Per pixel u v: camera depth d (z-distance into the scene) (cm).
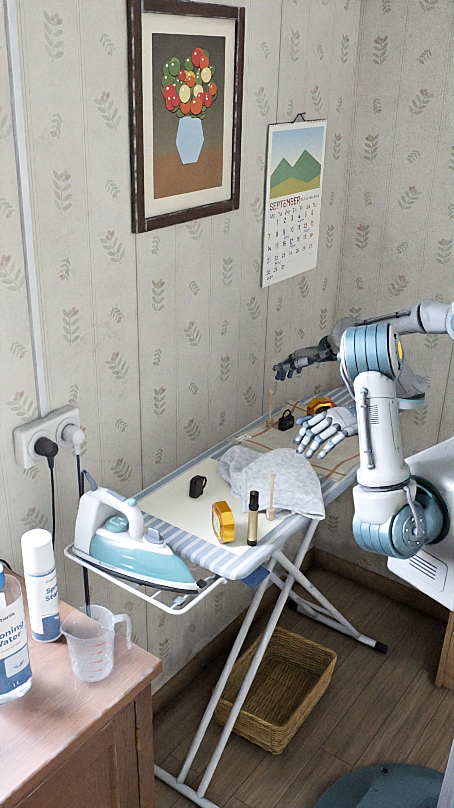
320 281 230.1
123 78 141.9
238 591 242.9
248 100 175.6
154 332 171.1
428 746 209.8
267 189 190.7
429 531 122.8
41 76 126.6
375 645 243.3
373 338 117.9
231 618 244.2
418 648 245.5
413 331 163.6
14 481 148.0
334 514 272.5
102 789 122.5
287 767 202.7
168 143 155.8
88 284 149.8
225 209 177.1
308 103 197.1
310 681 230.6
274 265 203.7
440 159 206.5
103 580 181.2
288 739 208.4
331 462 183.5
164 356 176.7
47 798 109.5
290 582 199.3
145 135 149.7
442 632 252.6
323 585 273.9
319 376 247.8
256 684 229.3
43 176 133.1
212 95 163.0
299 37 185.3
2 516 147.9
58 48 127.7
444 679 229.7
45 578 119.9
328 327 243.3
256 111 179.4
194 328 183.3
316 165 207.2
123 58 140.5
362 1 204.0
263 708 220.6
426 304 158.4
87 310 151.6
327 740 211.2
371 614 260.2
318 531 279.9
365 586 273.5
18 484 149.1
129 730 123.4
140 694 122.9
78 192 140.9
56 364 148.7
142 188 152.1
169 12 144.2
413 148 210.0
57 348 147.7
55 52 127.5
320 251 224.8
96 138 140.7
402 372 136.5
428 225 215.1
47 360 146.4
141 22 139.1
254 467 168.6
